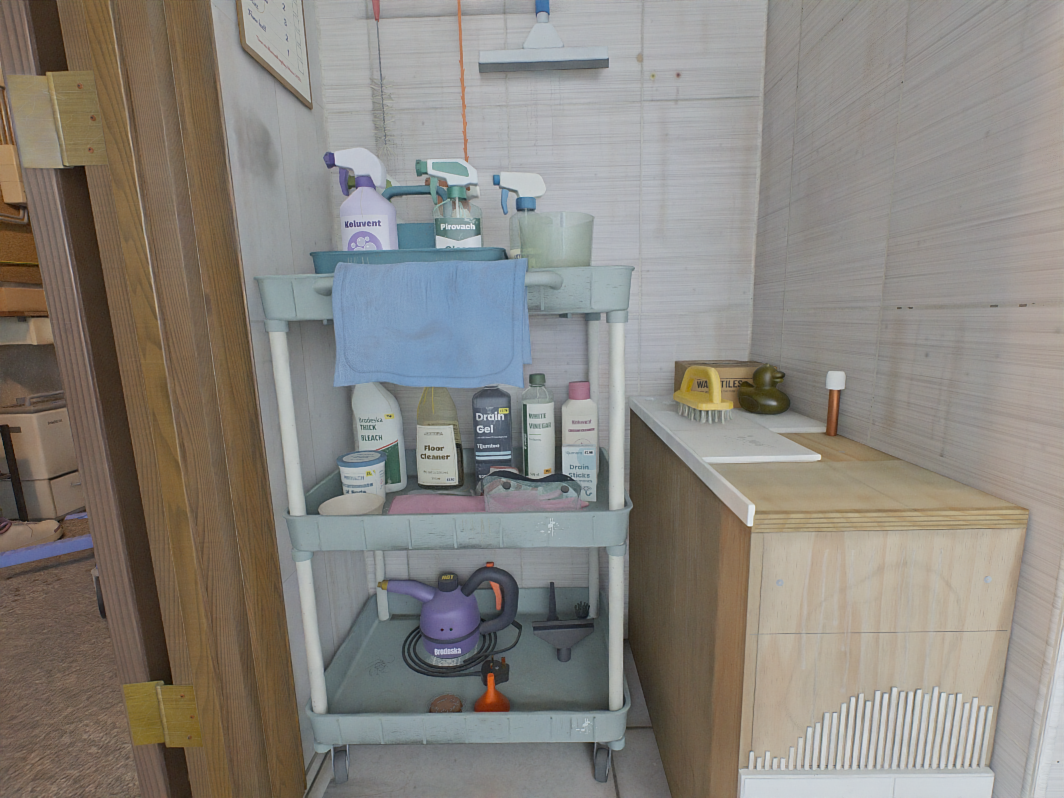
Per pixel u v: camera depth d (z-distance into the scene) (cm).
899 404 64.4
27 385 218.0
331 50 100.9
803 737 51.9
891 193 65.1
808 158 84.6
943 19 56.1
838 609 49.3
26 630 132.4
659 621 88.0
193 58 61.5
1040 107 45.6
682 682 73.9
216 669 70.0
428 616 102.3
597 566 114.4
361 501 88.6
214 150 64.5
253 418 71.9
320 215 99.6
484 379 65.9
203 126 63.0
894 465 61.4
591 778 85.9
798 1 86.7
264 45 78.2
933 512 47.4
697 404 81.3
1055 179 44.4
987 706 50.9
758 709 51.4
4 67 57.5
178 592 67.3
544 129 102.9
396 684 96.7
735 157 103.2
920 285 60.4
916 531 47.7
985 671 50.2
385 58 101.0
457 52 100.6
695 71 100.5
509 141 103.5
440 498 86.9
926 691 50.7
